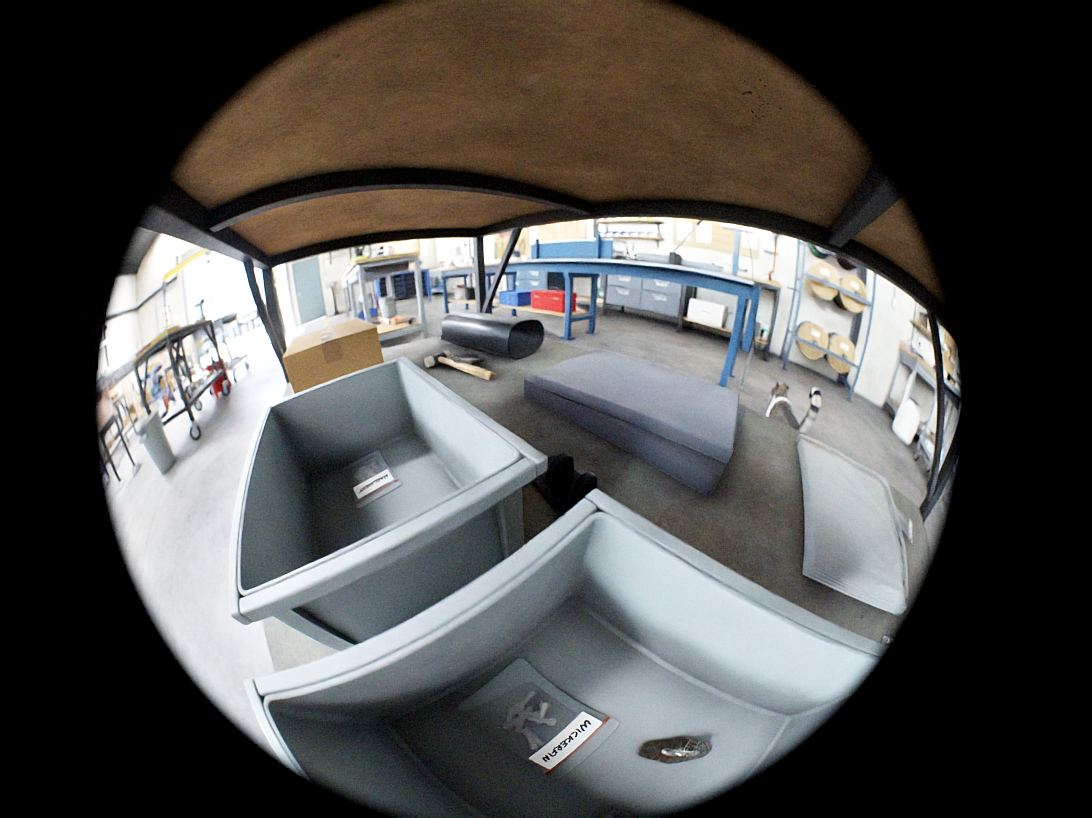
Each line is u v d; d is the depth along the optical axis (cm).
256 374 209.0
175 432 90.9
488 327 91.8
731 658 9.8
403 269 213.8
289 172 18.2
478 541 22.4
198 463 70.1
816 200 16.4
